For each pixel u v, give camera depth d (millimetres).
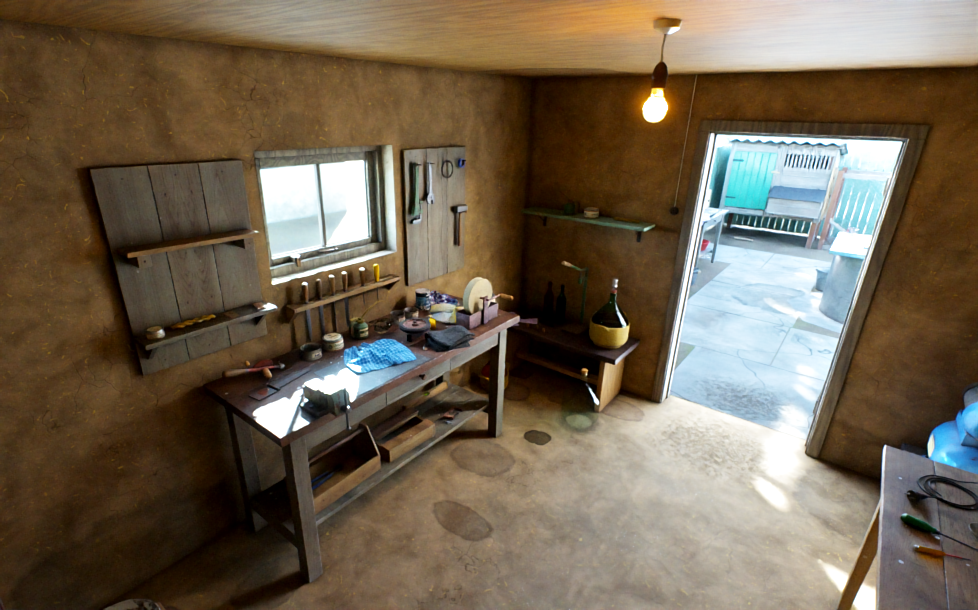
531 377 4023
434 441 2864
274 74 2136
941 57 1939
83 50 1629
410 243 2999
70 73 1618
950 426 2473
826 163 8382
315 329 2634
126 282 1872
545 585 2254
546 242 3921
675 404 3685
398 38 1702
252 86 2077
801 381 4035
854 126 2564
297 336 2556
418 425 2865
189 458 2262
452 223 3257
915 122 2431
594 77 3329
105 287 1842
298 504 2072
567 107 3503
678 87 3032
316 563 2241
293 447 1975
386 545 2445
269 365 2300
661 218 3317
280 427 1915
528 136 3724
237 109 2053
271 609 2123
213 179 2025
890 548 1476
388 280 2853
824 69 2501
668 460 3085
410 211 2934
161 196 1893
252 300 2289
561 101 3519
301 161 2460
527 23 1370
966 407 2397
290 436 1889
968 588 1354
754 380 4037
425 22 1384
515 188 3759
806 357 4441
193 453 2271
